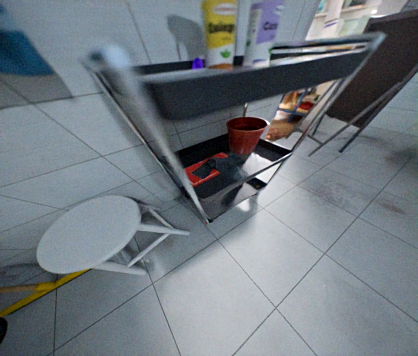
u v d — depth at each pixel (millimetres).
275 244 686
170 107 124
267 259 639
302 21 452
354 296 530
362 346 442
